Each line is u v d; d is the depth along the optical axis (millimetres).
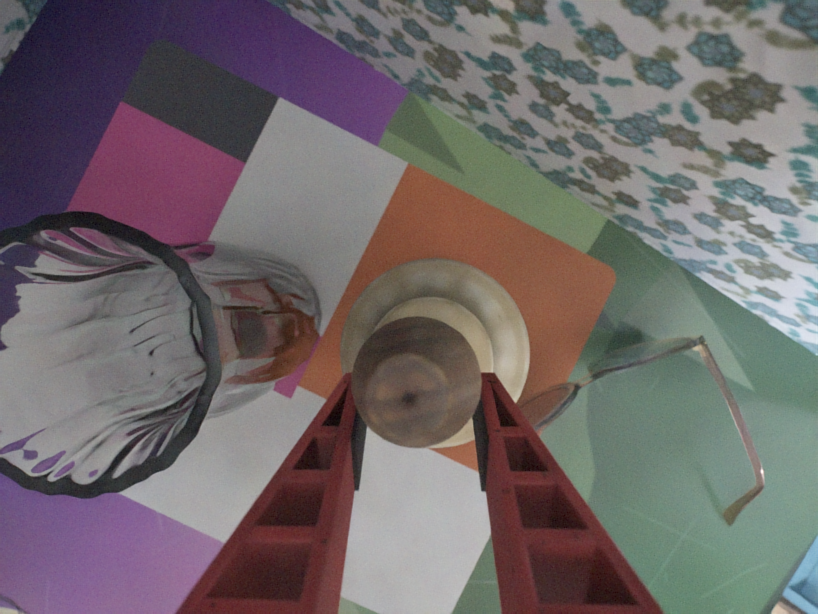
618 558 78
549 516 97
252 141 327
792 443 351
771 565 352
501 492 91
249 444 330
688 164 233
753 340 349
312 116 328
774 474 351
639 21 172
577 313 339
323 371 331
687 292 346
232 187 327
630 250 343
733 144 202
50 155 323
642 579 348
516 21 209
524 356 227
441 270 229
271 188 328
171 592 332
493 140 332
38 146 323
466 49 250
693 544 349
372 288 234
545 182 339
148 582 331
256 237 328
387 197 331
